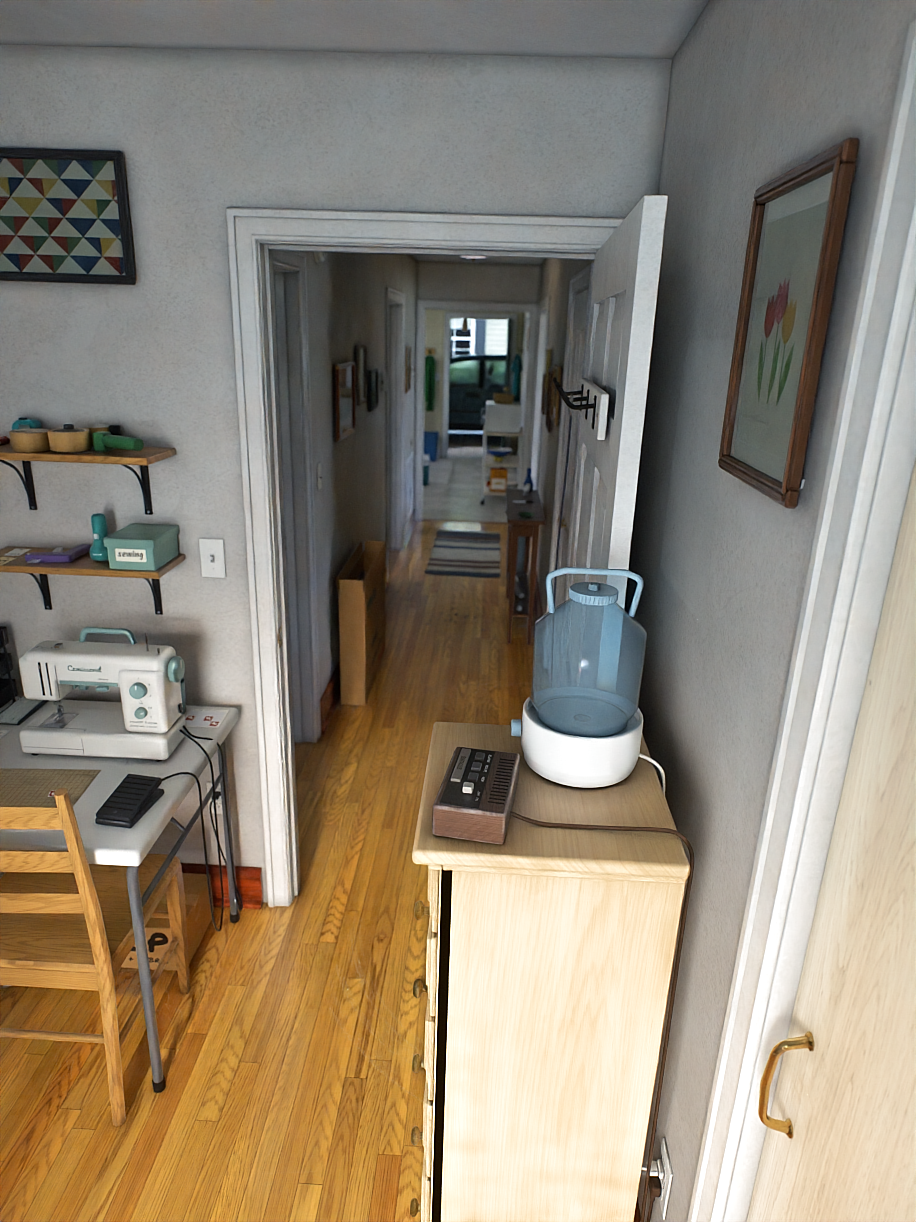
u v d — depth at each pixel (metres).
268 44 1.807
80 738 2.042
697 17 1.577
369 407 4.786
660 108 1.849
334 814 3.158
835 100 0.897
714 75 1.433
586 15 1.585
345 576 4.072
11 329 2.082
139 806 1.816
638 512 1.979
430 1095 1.253
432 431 12.029
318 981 2.349
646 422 1.927
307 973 2.377
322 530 3.690
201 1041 2.140
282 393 3.159
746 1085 1.027
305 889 2.732
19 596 2.334
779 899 0.929
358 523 4.692
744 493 1.158
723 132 1.356
